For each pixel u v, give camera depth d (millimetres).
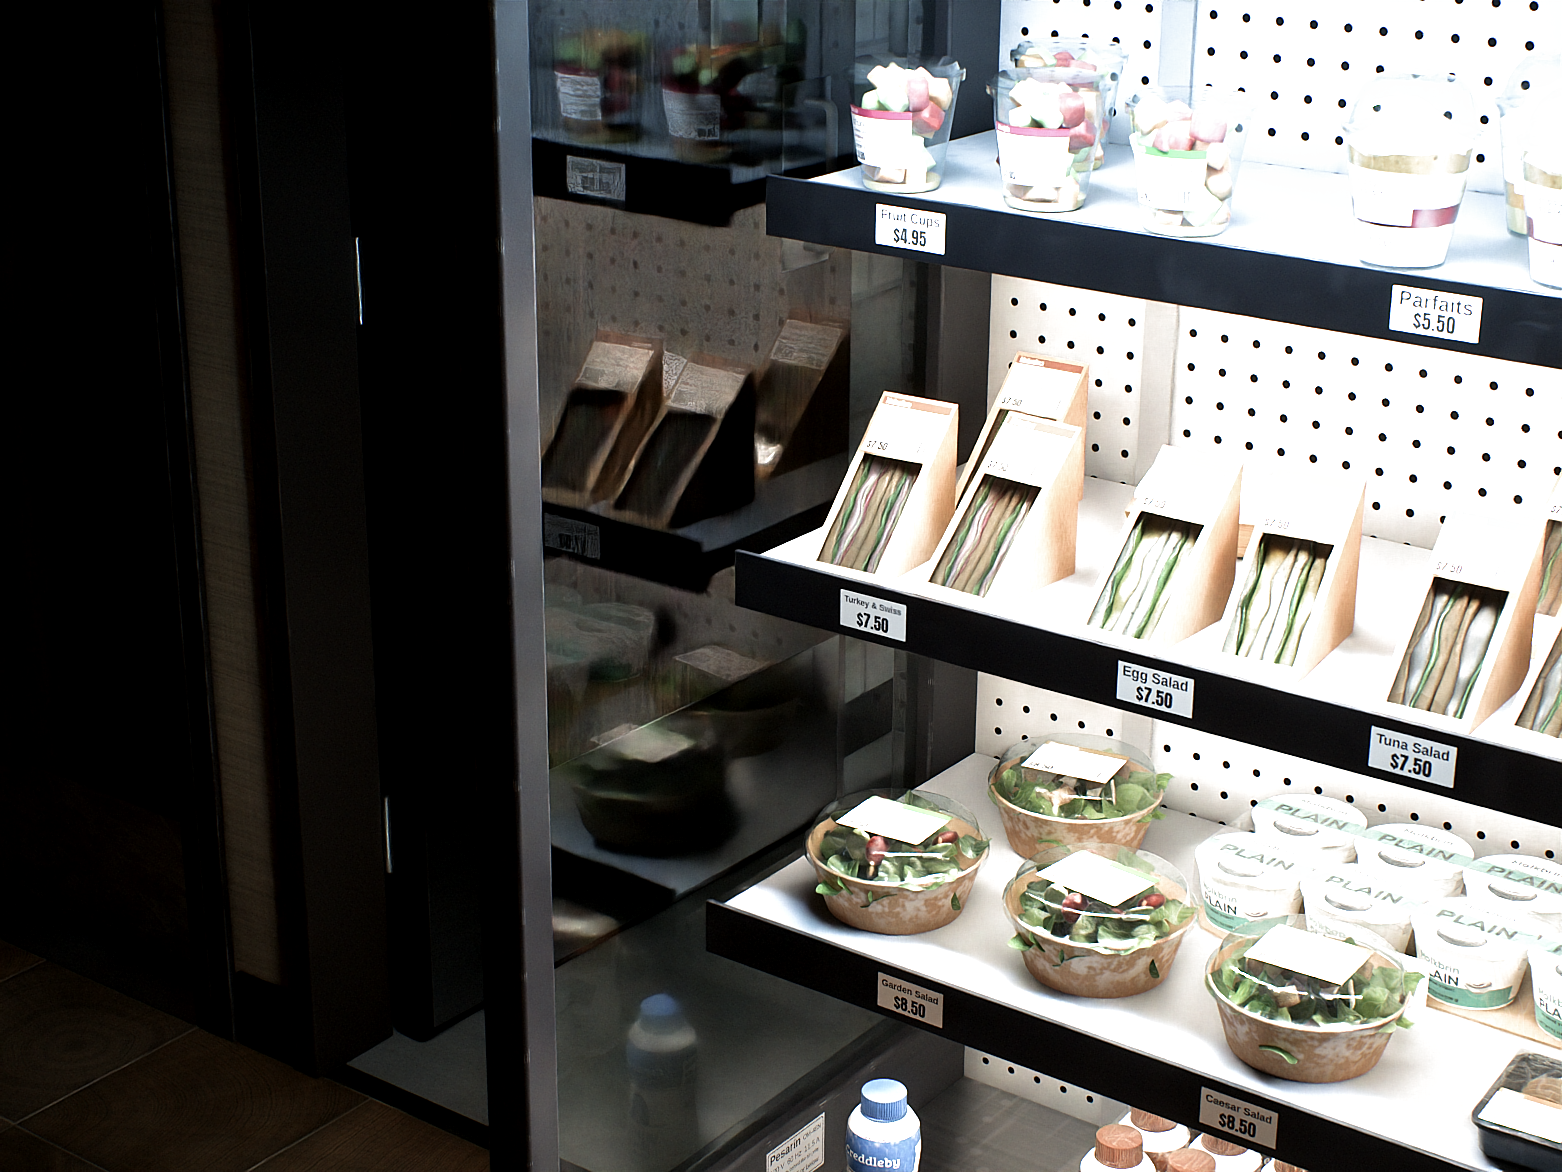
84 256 3411
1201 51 2173
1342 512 1940
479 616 1934
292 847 3361
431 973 3530
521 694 1941
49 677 3720
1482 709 1819
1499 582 1846
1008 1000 2062
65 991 3687
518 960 2015
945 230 1958
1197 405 2269
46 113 3376
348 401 3244
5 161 3453
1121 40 2215
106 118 3308
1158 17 2188
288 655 3259
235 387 3195
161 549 3351
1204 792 2377
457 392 3319
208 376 3219
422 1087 3452
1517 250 1867
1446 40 2046
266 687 3321
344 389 3234
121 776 3683
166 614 3382
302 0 3043
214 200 3123
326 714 3332
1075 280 1903
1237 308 1831
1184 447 2289
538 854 2000
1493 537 1864
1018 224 1919
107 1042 3556
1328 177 2107
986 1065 2625
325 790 3361
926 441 2117
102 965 3750
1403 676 1851
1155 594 1966
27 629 3719
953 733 2481
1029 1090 2601
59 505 3593
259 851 3424
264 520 3214
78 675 3677
